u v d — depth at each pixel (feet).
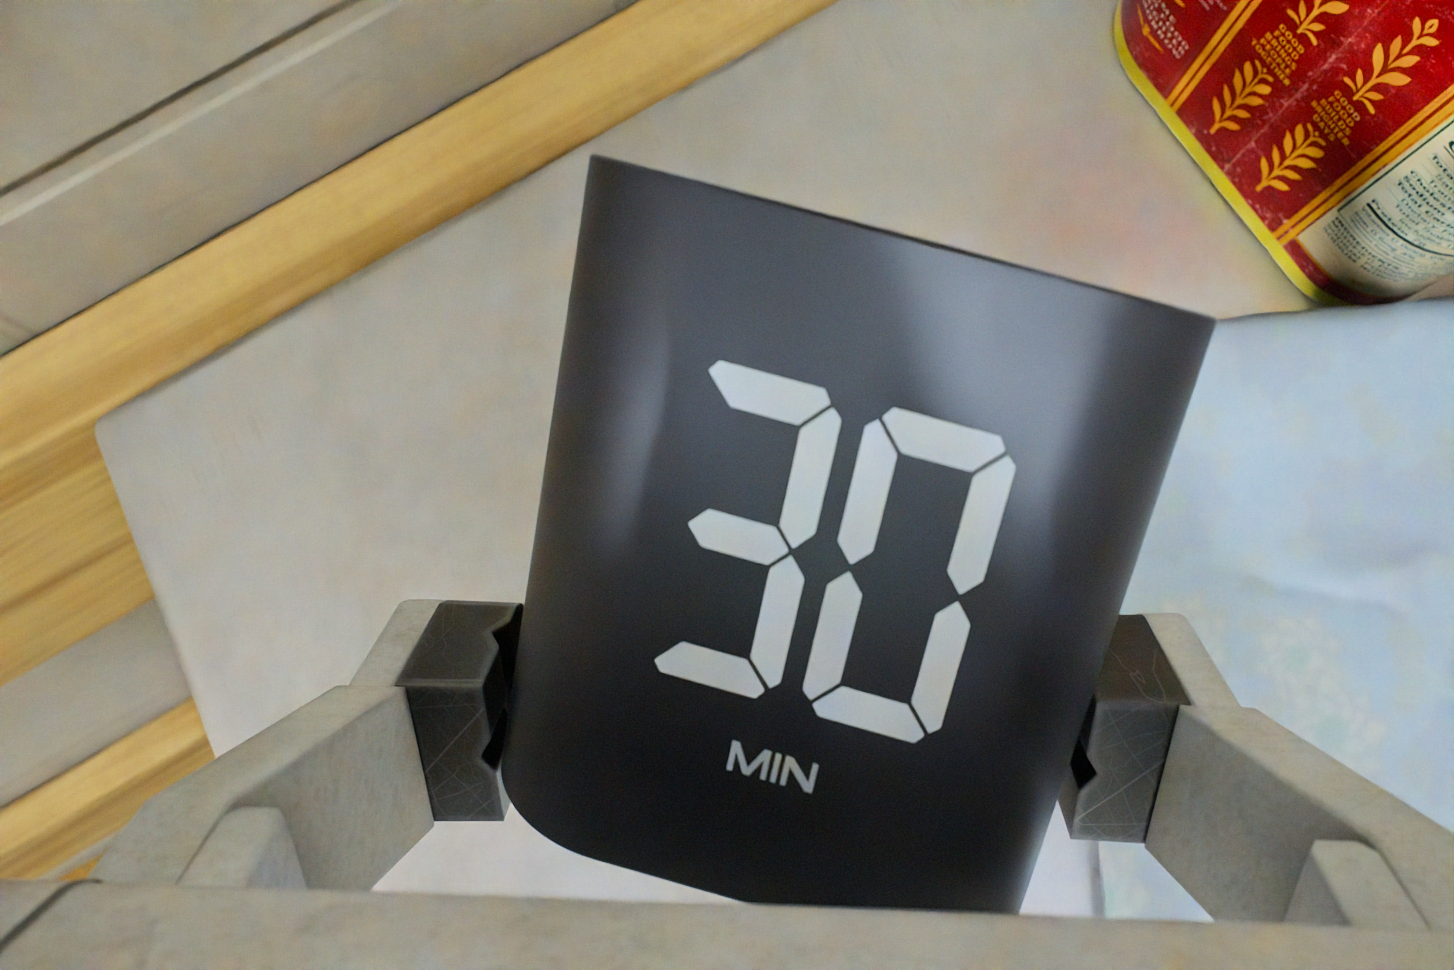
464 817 0.339
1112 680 0.311
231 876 0.241
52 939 0.197
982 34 0.751
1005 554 0.254
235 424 0.726
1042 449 0.246
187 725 2.068
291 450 0.722
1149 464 0.255
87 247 0.762
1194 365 0.253
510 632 0.345
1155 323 0.238
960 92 0.745
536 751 0.294
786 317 0.244
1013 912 0.302
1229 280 0.720
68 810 2.052
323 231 0.814
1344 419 0.676
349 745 0.296
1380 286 0.658
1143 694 0.304
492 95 0.827
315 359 0.731
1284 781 0.269
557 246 0.738
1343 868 0.239
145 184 0.736
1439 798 0.652
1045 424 0.244
